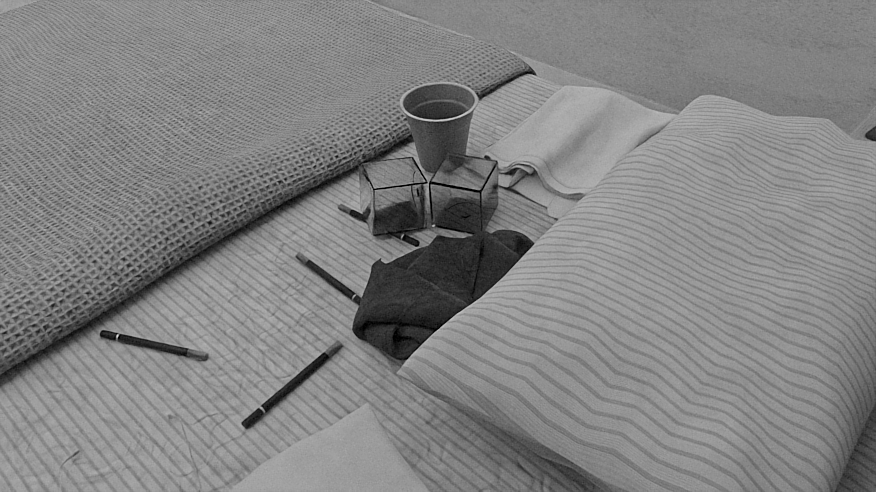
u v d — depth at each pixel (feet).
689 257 2.556
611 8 7.799
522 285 2.585
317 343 3.020
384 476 2.133
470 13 9.264
